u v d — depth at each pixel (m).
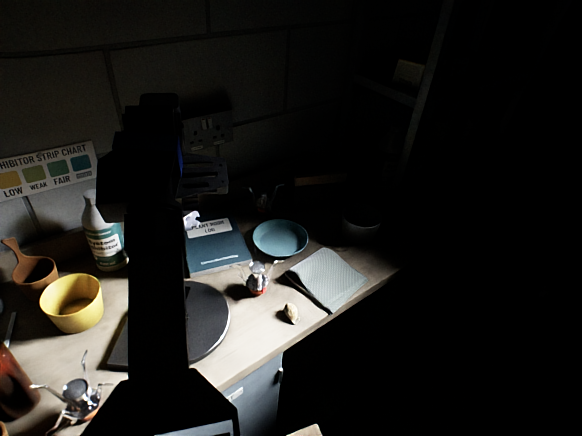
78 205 0.873
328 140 1.296
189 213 0.550
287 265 0.937
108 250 0.843
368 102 1.323
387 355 1.772
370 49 1.191
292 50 1.011
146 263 0.301
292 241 1.002
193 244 0.951
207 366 0.718
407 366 1.735
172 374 0.263
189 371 0.265
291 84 1.069
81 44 0.710
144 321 0.280
